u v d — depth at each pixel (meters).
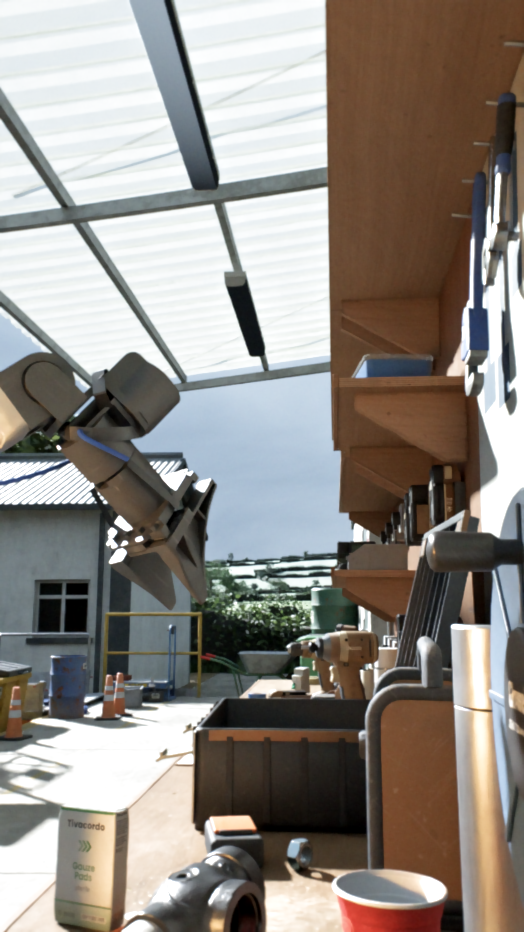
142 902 0.983
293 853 1.091
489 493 1.478
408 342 2.157
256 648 26.576
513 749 0.573
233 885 0.779
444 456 1.710
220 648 26.564
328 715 1.709
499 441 1.386
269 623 26.677
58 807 5.755
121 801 5.904
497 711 0.660
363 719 1.705
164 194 4.324
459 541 0.559
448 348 1.993
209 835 1.129
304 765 1.280
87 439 0.847
